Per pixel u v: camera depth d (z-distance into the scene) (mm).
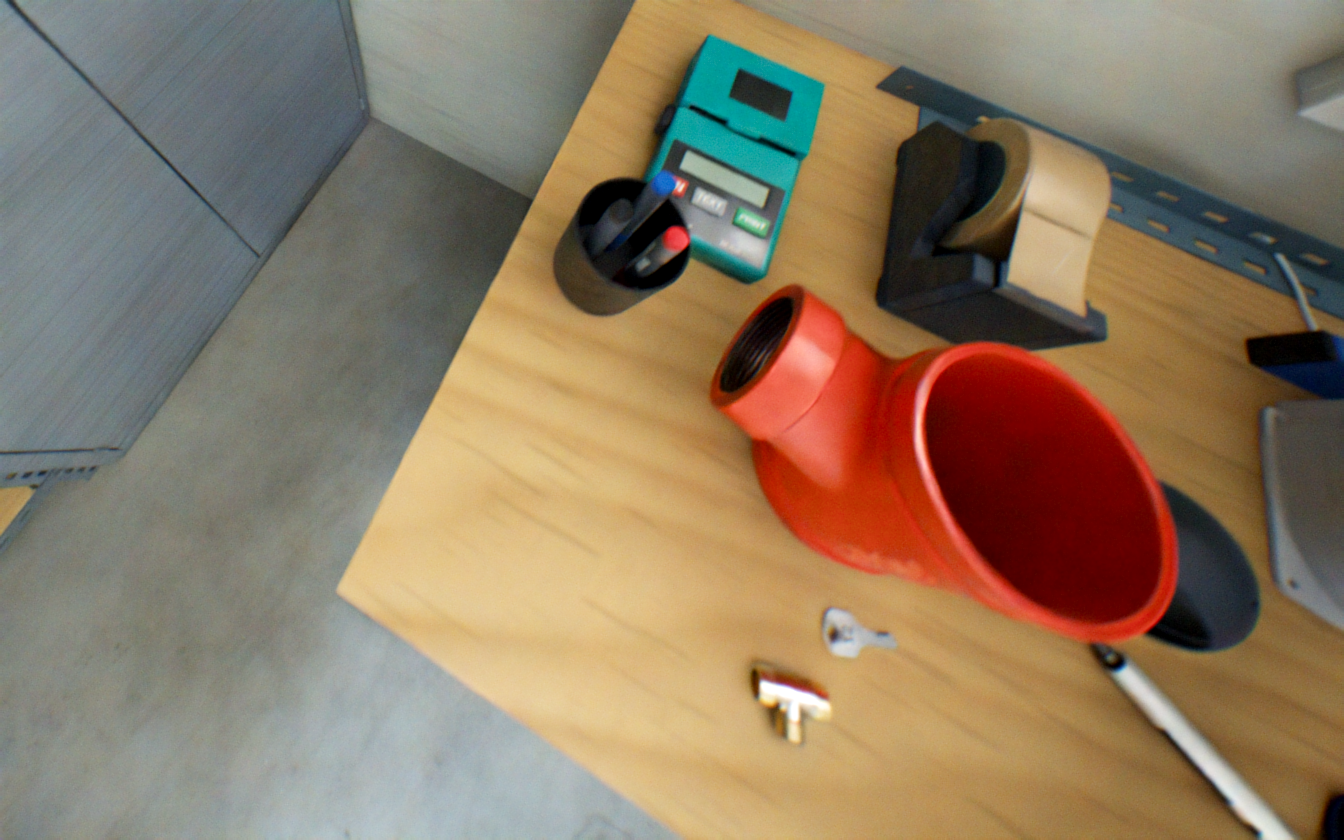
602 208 454
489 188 1345
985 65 557
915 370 297
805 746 336
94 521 986
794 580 375
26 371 691
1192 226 524
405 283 1222
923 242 456
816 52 601
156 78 670
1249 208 539
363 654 924
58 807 821
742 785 326
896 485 284
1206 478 422
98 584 945
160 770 845
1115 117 534
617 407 419
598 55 825
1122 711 353
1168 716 342
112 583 947
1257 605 281
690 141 491
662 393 426
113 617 926
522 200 1335
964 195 441
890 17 566
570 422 412
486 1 855
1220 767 332
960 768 335
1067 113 554
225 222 986
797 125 496
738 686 347
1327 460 401
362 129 1395
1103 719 351
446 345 1166
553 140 1077
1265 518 411
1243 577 284
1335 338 432
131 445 1040
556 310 451
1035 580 291
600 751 329
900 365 314
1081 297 377
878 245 497
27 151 556
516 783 863
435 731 885
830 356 324
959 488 365
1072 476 302
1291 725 355
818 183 524
